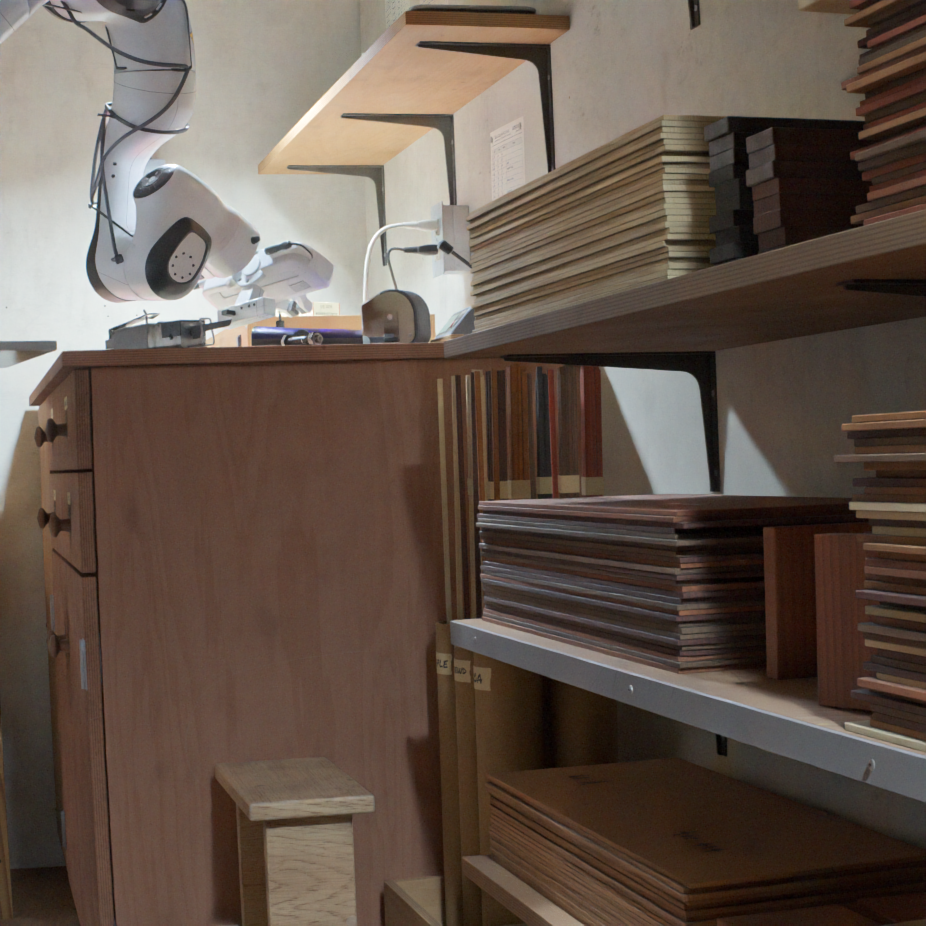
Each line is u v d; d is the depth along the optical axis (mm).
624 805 1733
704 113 1972
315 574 2275
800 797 1795
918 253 1017
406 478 2304
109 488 2214
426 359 2312
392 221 3409
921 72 984
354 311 3621
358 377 2290
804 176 1242
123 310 3509
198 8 3547
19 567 3458
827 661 1187
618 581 1540
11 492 3455
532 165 2572
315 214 3603
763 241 1272
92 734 2208
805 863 1449
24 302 3463
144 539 2224
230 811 2247
